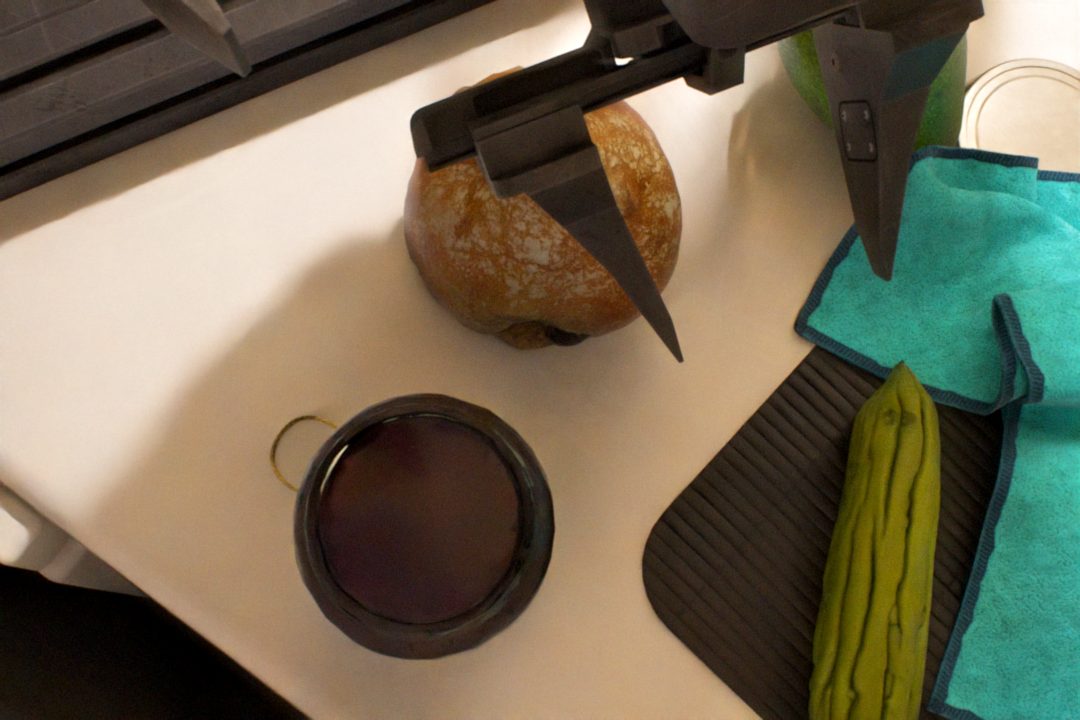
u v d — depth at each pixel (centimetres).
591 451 44.7
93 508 43.6
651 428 45.0
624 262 34.6
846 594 40.4
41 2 43.6
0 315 45.1
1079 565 41.7
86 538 43.7
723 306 46.2
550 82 33.8
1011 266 44.9
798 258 46.7
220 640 43.1
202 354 45.0
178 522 43.6
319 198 46.6
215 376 44.9
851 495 41.8
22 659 67.3
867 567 40.3
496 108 33.8
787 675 42.9
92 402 44.5
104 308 45.3
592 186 32.4
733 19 24.5
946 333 45.5
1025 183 45.1
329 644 42.8
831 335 45.5
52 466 43.9
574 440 44.8
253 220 46.3
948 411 45.3
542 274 40.9
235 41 14.4
